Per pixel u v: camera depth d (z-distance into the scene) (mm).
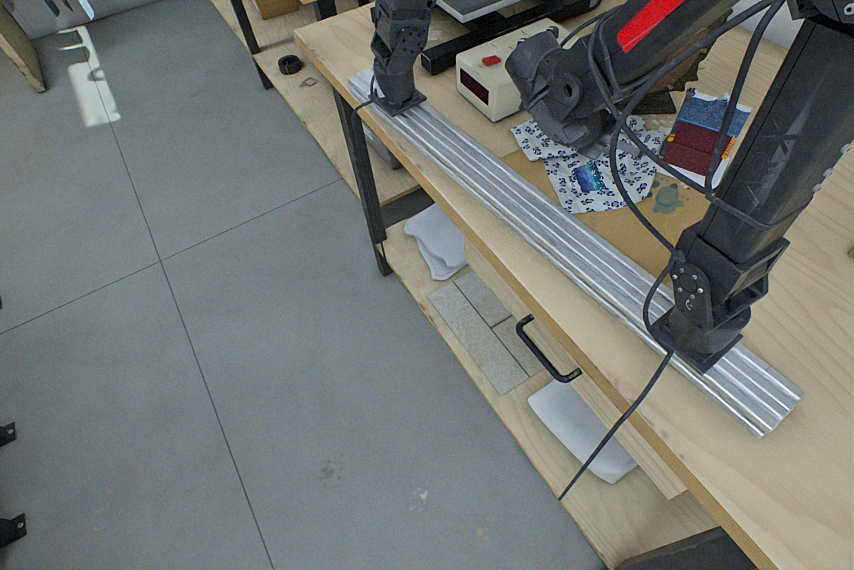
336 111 1926
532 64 528
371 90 776
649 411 518
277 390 1458
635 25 385
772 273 609
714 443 496
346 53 945
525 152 743
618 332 573
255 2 2311
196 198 1943
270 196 1928
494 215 687
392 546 1207
